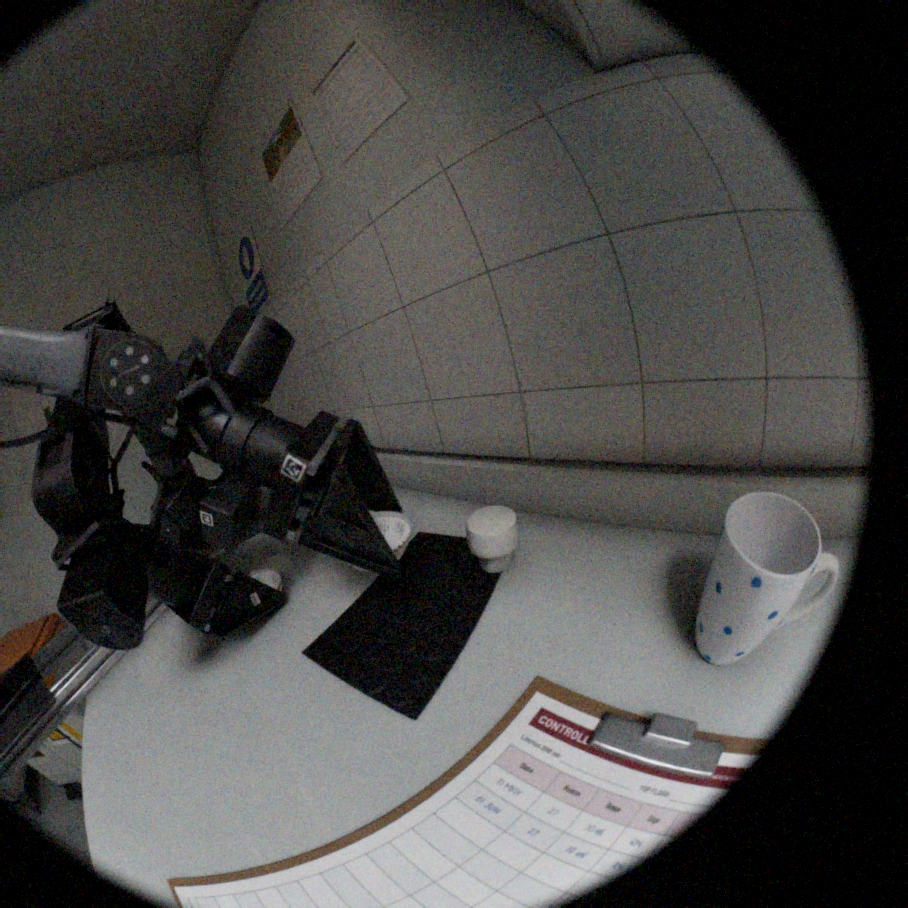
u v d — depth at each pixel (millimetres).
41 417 560
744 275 67
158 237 838
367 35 170
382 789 87
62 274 619
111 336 157
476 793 67
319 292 562
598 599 168
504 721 111
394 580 299
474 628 203
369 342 506
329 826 61
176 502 242
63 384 137
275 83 355
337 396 658
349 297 499
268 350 223
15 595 465
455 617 221
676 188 85
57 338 132
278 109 399
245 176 621
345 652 217
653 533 189
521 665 150
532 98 133
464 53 132
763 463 87
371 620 250
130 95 335
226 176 715
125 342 157
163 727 134
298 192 485
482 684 149
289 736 138
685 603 105
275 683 194
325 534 200
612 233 164
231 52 356
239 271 865
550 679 127
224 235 887
